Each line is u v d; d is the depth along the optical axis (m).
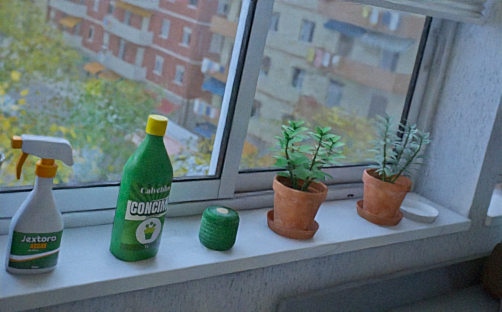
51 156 1.037
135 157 1.150
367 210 1.630
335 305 1.473
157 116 1.167
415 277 1.652
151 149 1.147
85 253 1.165
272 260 1.329
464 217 1.797
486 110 1.771
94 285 1.076
